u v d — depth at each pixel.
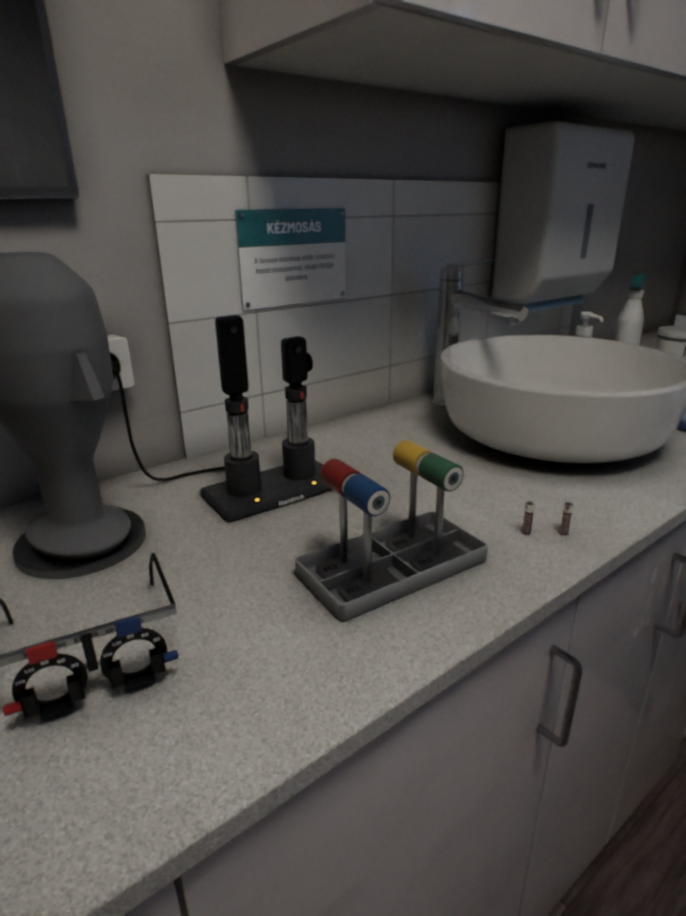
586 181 1.161
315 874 0.503
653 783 1.250
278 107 0.861
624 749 1.013
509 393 0.819
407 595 0.601
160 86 0.755
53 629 0.560
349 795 0.497
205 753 0.429
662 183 1.606
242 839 0.424
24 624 0.567
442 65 0.820
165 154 0.784
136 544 0.687
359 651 0.526
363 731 0.452
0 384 0.555
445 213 1.125
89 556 0.647
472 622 0.561
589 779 0.936
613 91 1.025
